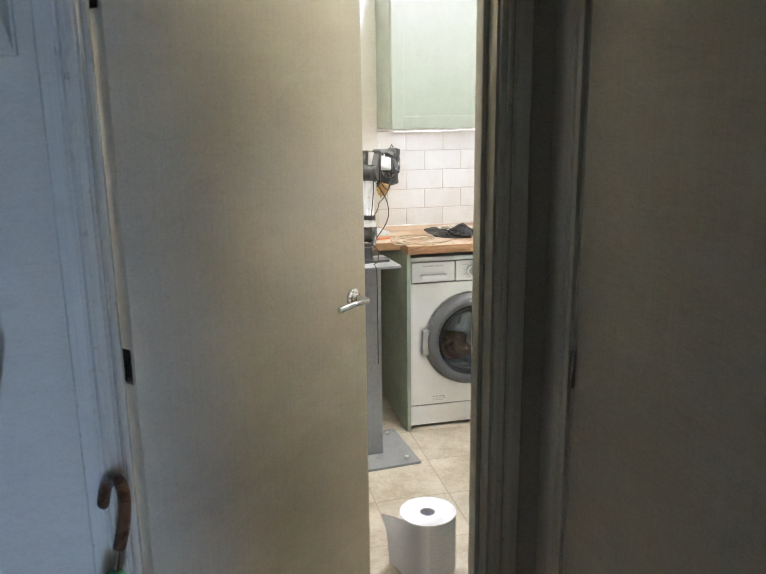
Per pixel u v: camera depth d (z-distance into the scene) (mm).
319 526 2128
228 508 1833
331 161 1967
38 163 1352
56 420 1462
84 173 1363
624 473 1366
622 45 1281
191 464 1720
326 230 1987
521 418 1678
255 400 1858
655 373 1248
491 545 1739
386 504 3013
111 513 1510
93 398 1455
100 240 1416
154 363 1601
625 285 1321
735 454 1066
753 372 1019
